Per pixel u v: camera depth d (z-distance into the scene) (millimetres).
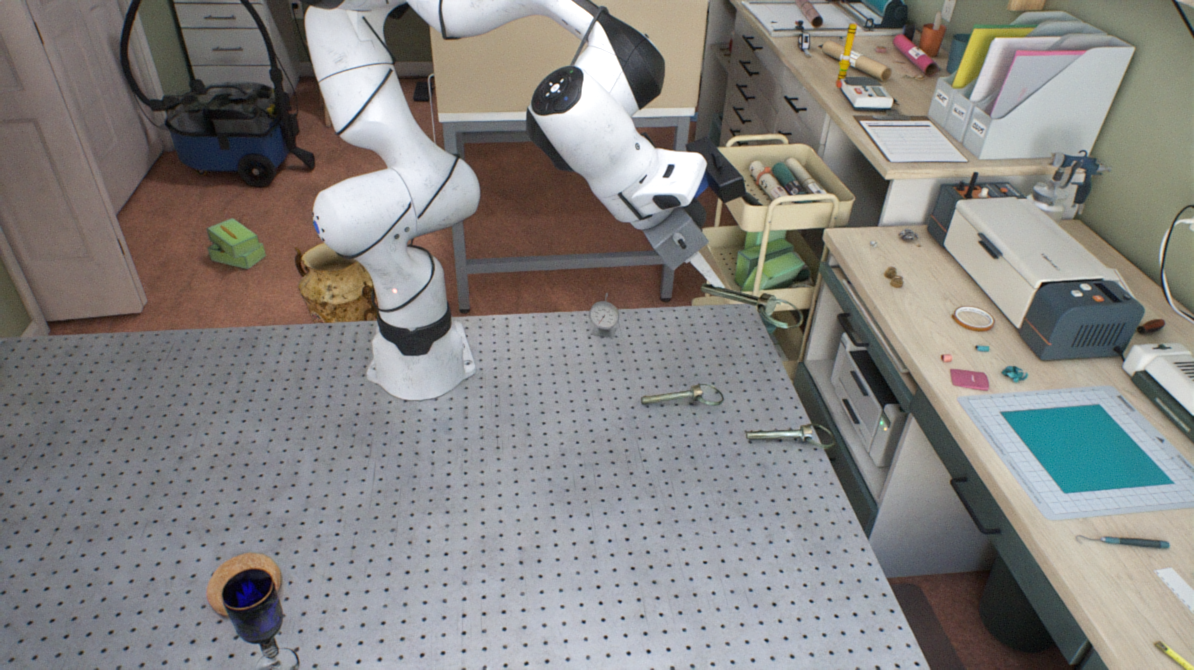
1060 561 1378
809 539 1173
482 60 2565
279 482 1227
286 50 4703
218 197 3824
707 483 1252
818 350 2483
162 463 1251
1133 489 1514
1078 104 2208
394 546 1140
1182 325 1941
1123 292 1778
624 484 1245
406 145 1188
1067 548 1401
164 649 1008
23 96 2541
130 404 1353
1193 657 1246
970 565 2242
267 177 3883
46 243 2828
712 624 1058
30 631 1023
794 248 2816
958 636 2099
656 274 3417
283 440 1298
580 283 3345
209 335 1506
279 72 3778
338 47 1140
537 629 1044
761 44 3250
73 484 1213
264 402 1367
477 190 1259
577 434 1329
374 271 1240
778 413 1385
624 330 1559
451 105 2637
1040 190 2143
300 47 5009
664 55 2637
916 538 2140
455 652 1015
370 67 1155
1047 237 1948
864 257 2145
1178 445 1613
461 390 1406
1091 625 1292
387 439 1306
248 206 3766
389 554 1129
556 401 1393
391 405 1370
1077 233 2282
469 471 1256
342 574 1101
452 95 2618
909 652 1036
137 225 3596
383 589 1084
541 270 3414
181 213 3693
